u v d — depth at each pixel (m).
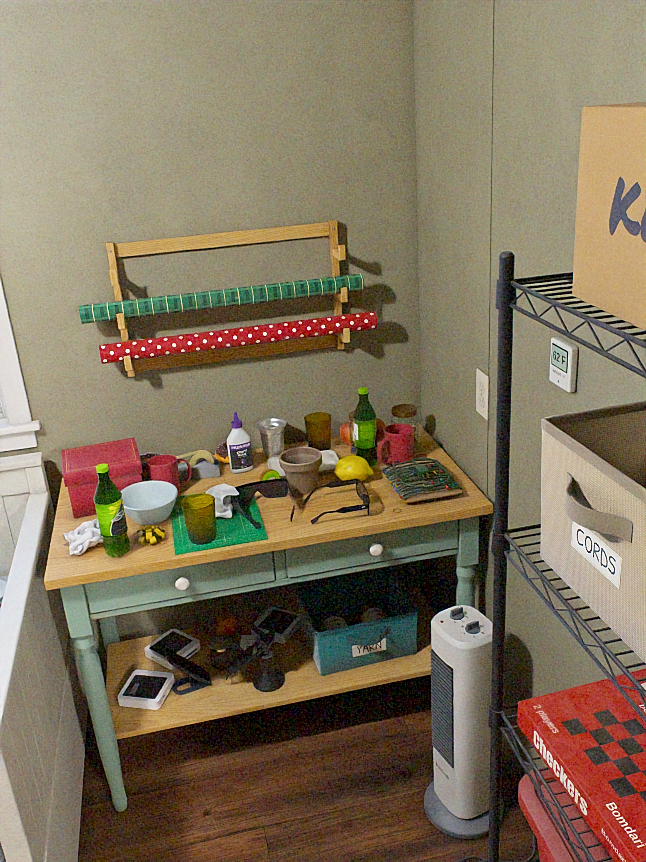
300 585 2.646
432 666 1.926
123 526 1.859
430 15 1.972
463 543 2.065
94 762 2.321
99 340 2.214
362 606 2.505
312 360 2.370
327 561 2.003
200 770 2.267
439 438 2.374
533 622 1.892
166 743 2.371
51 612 2.122
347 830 2.050
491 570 2.113
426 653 2.332
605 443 1.040
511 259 0.994
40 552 2.092
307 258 2.257
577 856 1.053
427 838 2.013
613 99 1.280
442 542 2.058
